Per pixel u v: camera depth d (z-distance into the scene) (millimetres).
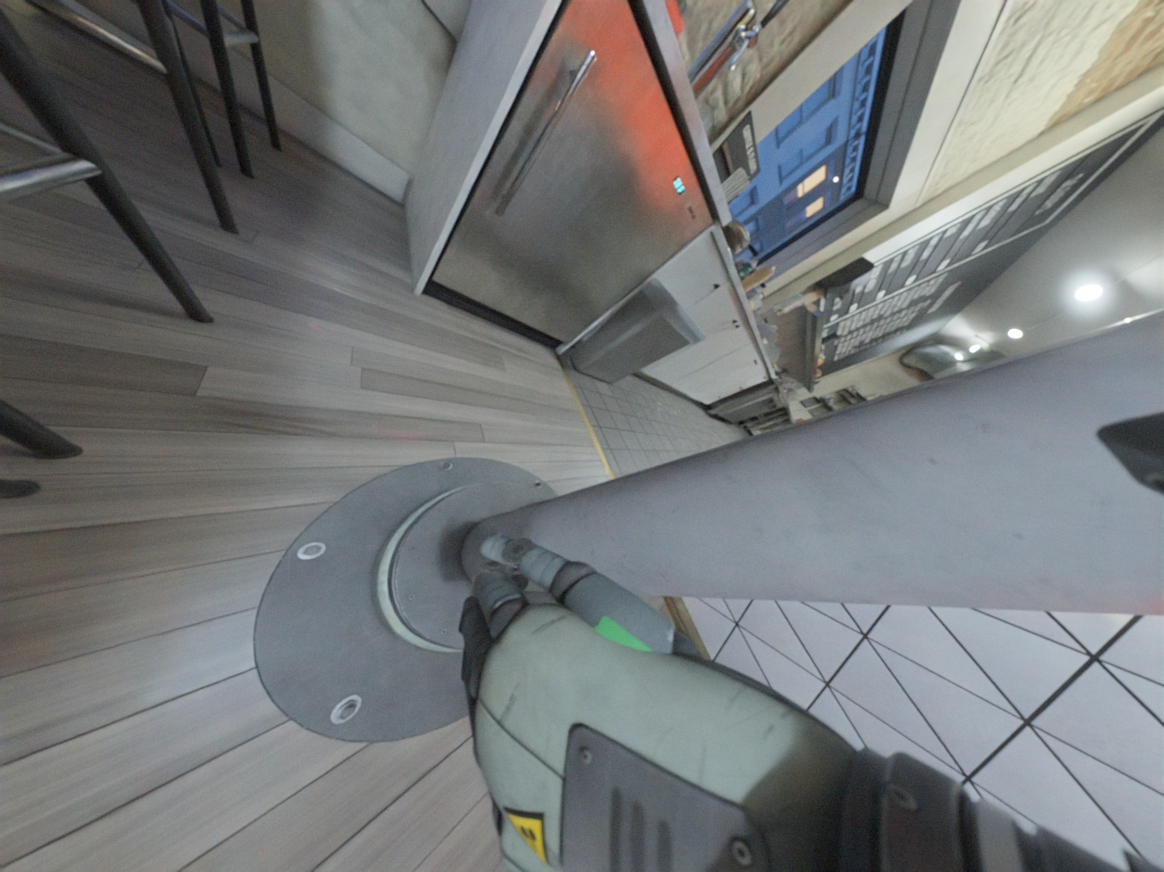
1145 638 358
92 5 651
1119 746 362
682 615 812
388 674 329
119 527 289
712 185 734
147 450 330
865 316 3020
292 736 286
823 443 141
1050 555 89
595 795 54
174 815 229
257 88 812
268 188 708
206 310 435
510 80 490
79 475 291
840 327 3147
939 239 2050
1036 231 2239
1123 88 1399
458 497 433
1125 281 2120
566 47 469
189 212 533
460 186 630
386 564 351
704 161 674
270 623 293
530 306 1016
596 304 1087
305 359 519
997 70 1212
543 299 998
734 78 1040
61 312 348
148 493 313
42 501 269
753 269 1664
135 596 273
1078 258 2249
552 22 458
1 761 202
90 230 415
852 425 139
